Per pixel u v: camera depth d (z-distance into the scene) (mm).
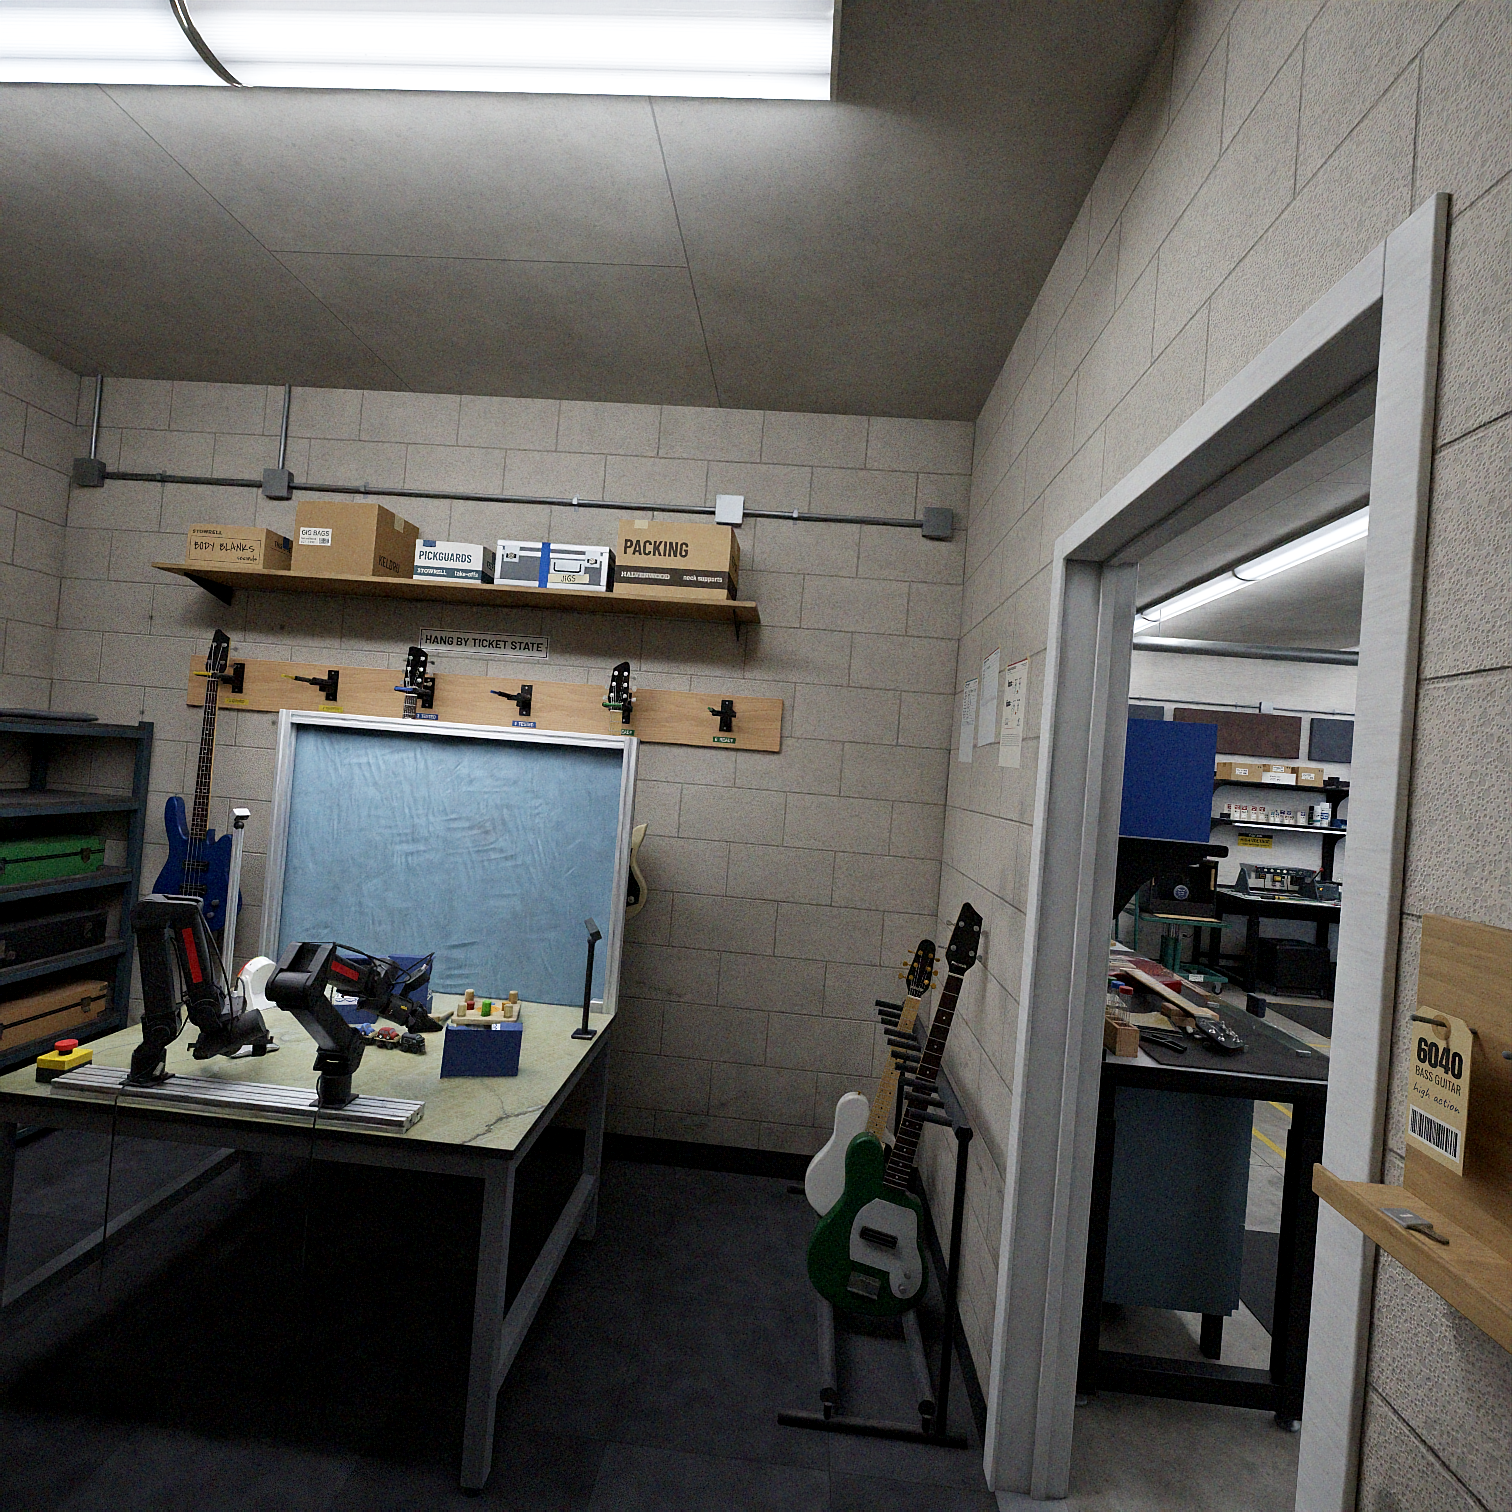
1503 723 610
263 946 2540
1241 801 7066
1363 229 821
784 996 2962
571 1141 2999
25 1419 1683
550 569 2744
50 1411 1708
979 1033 2166
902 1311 2125
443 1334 2032
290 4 1420
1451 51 716
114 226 2186
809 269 2137
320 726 2589
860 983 2945
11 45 1520
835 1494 1669
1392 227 777
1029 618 1998
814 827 2966
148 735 3081
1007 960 1948
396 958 2283
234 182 1971
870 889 2949
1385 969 697
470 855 2556
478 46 1449
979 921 2145
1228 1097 2166
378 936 2570
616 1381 1925
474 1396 1598
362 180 1929
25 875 2670
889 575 2966
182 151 1877
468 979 2553
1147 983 2454
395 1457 1670
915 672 2953
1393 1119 687
